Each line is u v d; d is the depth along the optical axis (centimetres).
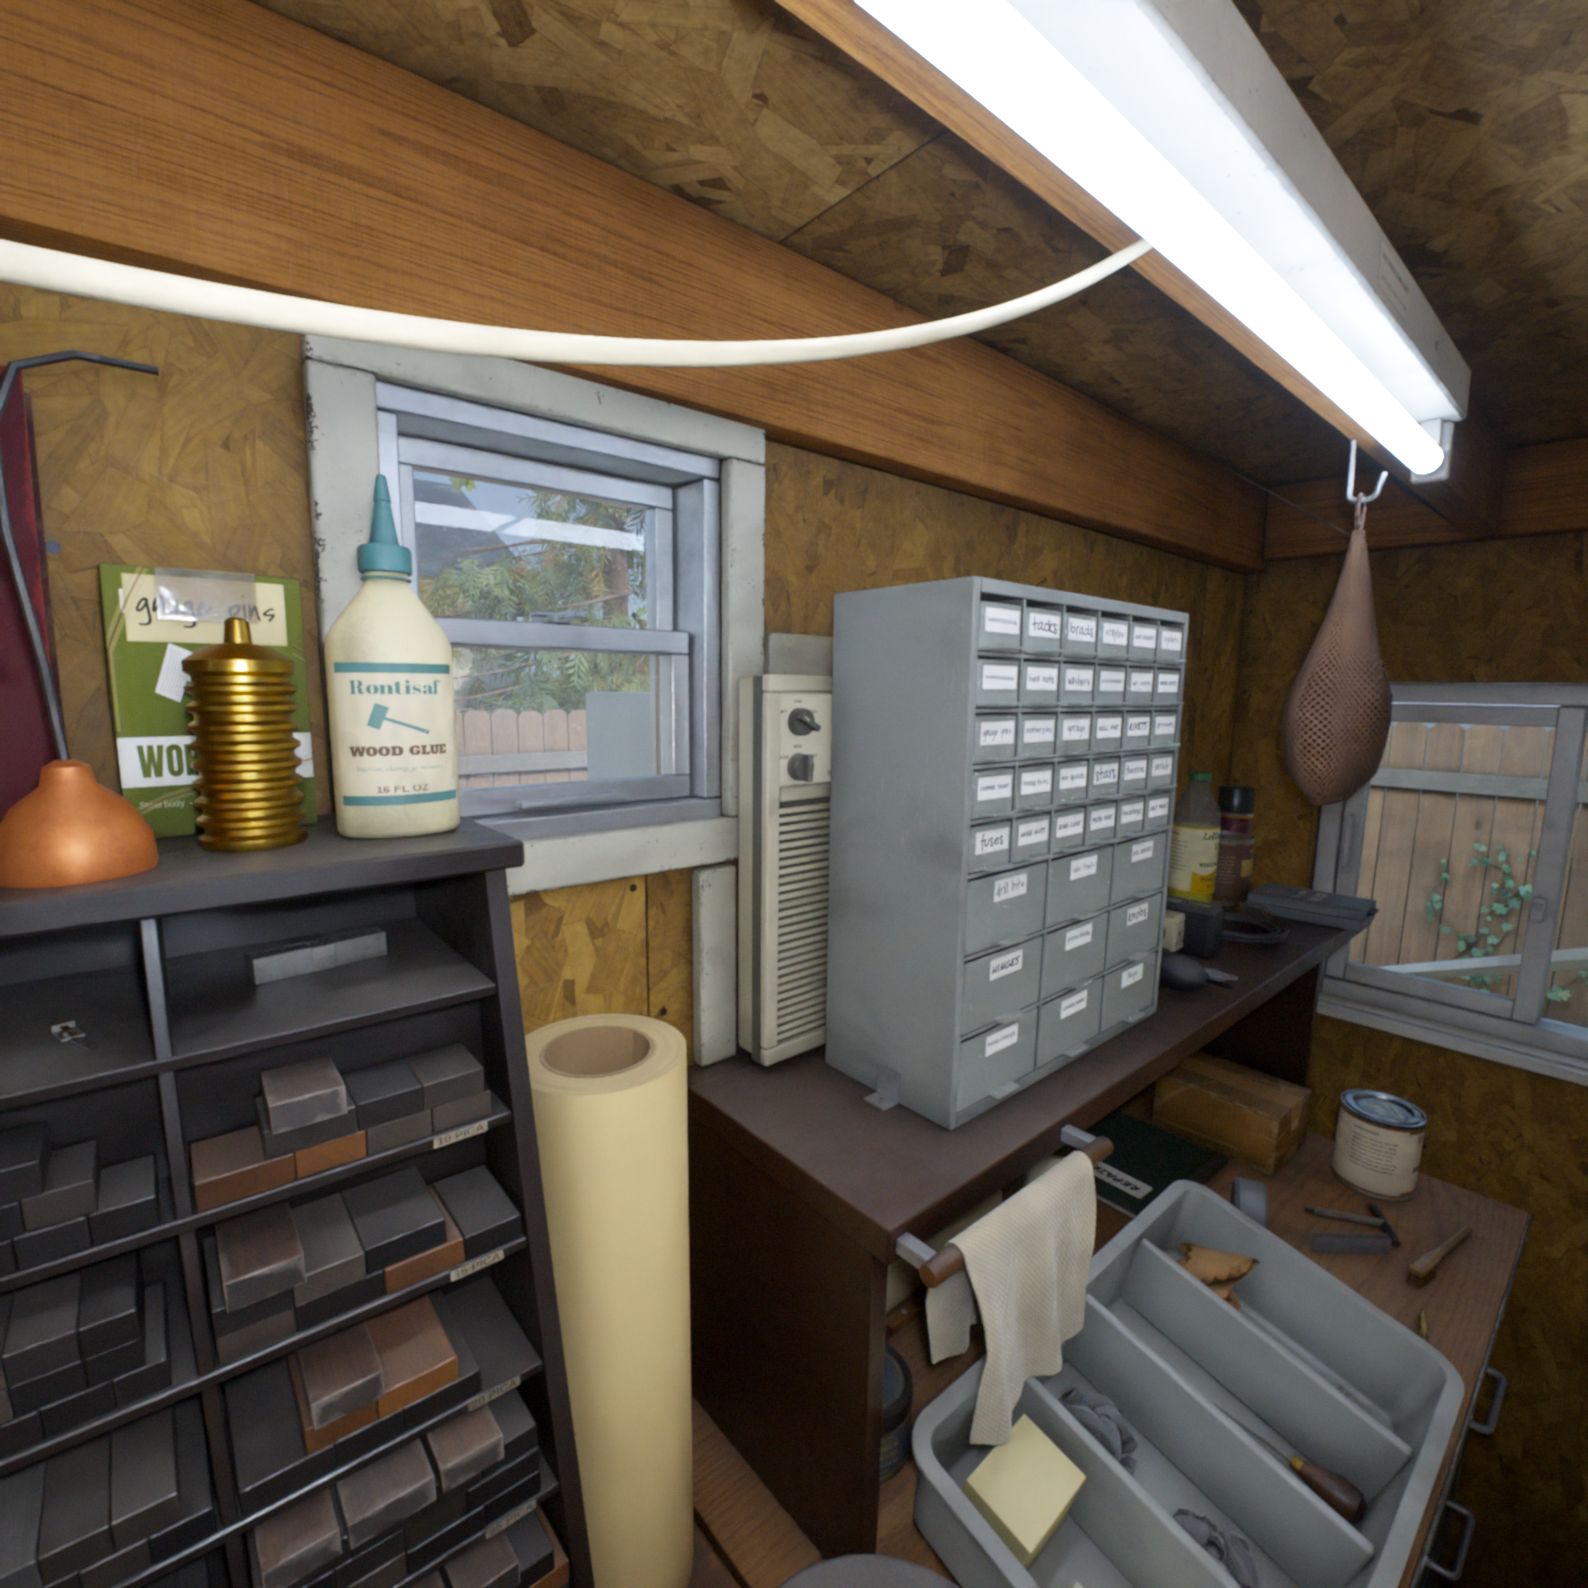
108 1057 35.3
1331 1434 68.8
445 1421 41.6
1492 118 51.5
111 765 46.7
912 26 25.7
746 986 77.5
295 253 46.5
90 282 16.0
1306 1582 60.0
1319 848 154.2
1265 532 149.6
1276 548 148.3
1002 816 66.0
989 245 69.6
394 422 54.6
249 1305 36.2
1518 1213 107.2
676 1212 54.6
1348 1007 148.5
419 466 60.7
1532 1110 128.1
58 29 38.4
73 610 44.7
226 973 46.2
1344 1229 104.7
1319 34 45.4
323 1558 36.1
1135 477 115.1
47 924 32.0
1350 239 48.3
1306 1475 67.6
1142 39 32.0
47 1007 40.7
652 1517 55.5
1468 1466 137.8
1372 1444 66.2
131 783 43.6
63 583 44.3
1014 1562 52.1
